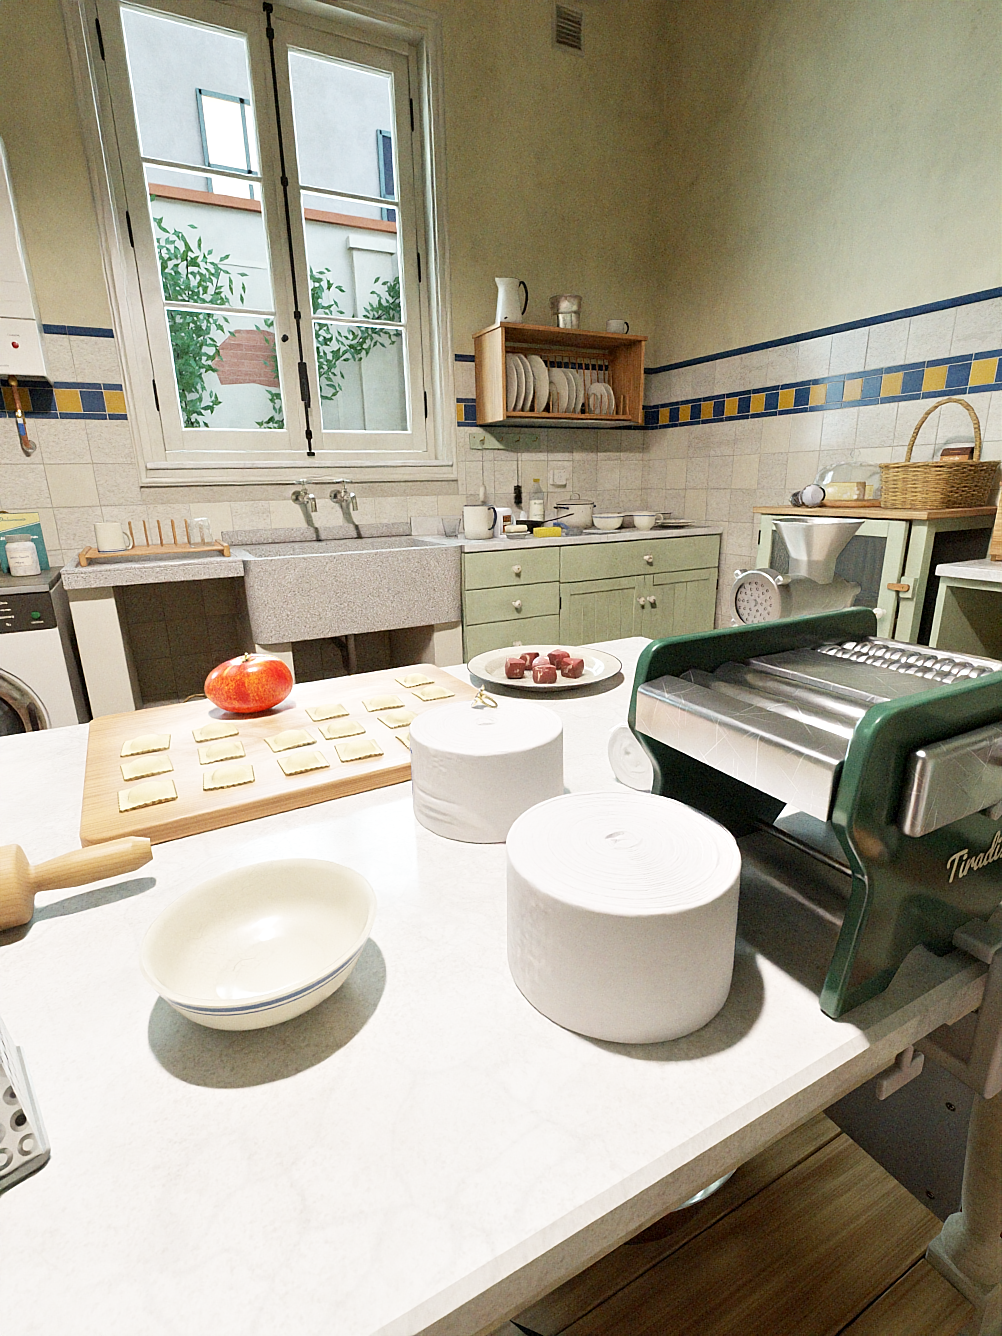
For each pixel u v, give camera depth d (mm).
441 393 2920
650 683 448
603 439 3359
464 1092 324
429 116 2626
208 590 2664
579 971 345
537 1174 285
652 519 2929
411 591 2407
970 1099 877
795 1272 777
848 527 804
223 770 622
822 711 376
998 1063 393
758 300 2788
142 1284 249
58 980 404
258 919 433
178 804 582
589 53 2860
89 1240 264
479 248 2843
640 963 334
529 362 2932
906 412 2319
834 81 2375
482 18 2629
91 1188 283
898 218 2254
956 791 333
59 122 2125
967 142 2046
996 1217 723
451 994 386
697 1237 815
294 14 2407
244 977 391
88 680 2032
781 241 2654
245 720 787
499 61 2698
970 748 331
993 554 1851
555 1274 268
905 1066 457
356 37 2513
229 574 2101
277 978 389
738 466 3002
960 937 400
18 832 580
